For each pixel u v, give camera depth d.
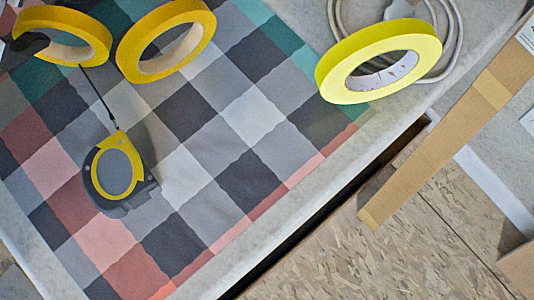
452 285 1.327
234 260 0.604
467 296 1.320
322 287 1.322
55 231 0.606
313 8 0.692
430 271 1.337
